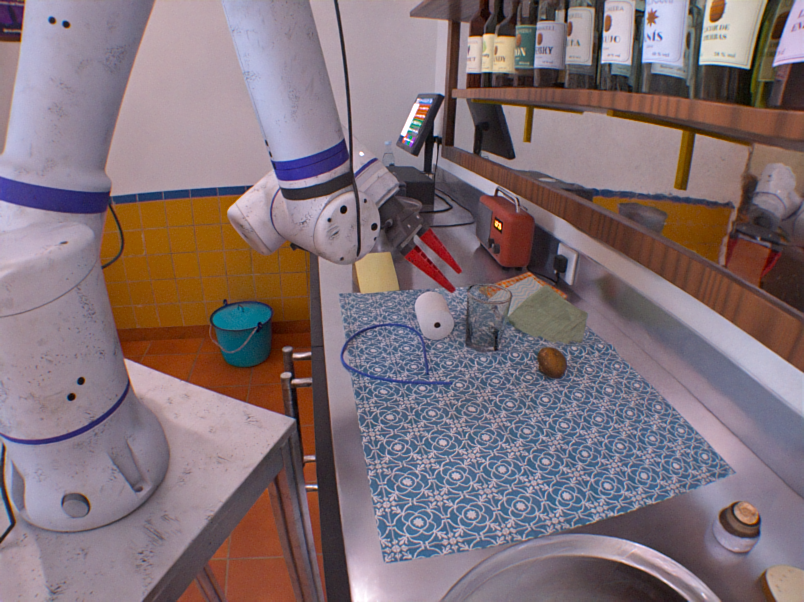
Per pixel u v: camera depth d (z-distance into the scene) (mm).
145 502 414
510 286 970
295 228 579
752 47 356
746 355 572
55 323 315
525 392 686
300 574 680
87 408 357
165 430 522
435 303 822
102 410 374
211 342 2469
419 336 828
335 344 798
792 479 466
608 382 712
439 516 468
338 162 526
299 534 626
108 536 365
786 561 376
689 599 346
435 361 758
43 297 302
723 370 607
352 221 560
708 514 445
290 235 604
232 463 485
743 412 561
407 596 376
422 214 1670
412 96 2179
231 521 451
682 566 364
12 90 1695
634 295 835
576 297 1031
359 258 590
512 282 1008
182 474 460
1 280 272
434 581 393
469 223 1573
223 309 2300
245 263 2379
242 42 423
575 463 543
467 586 377
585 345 808
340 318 889
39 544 342
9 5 1553
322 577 1235
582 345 808
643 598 356
